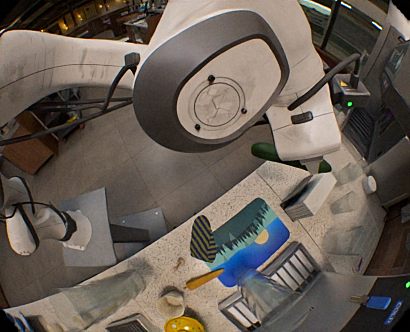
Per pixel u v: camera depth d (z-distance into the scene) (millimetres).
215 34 56
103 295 321
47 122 1263
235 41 56
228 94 77
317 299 231
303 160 188
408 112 166
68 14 2998
